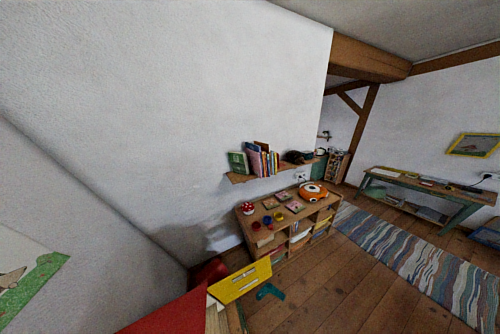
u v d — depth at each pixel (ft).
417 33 2.833
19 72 1.242
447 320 2.740
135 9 1.382
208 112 2.171
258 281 2.341
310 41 2.428
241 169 2.639
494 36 3.134
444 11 2.253
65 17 1.224
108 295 1.605
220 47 1.856
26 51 1.211
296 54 2.417
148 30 1.487
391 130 5.559
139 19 1.423
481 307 2.876
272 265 3.844
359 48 3.079
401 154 5.543
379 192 6.033
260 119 2.689
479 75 3.558
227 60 1.965
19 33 1.159
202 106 2.089
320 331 2.696
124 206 2.231
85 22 1.283
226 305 2.180
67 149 1.616
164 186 2.395
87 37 1.326
